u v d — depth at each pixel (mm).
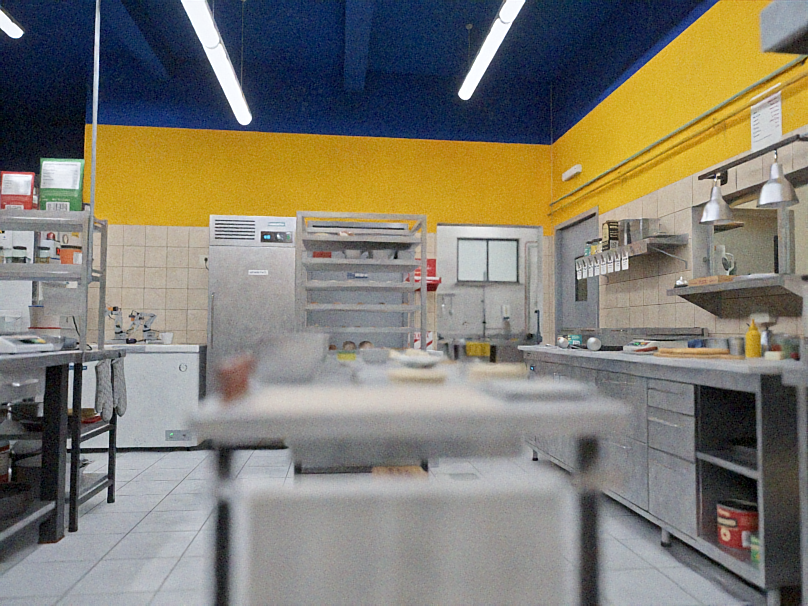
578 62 5339
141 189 5476
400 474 2394
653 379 2721
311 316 5683
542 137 5981
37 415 3274
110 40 5204
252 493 748
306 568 753
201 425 797
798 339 2706
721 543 2288
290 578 753
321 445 1267
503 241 8920
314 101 5711
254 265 4857
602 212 4822
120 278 5414
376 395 1009
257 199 5602
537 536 790
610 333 3794
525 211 5924
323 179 5688
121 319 5138
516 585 791
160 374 4742
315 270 3134
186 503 3364
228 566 822
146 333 5122
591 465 889
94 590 2238
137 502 3378
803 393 1866
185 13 4753
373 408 840
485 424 845
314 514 756
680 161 3729
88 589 2246
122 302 5407
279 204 5626
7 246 4541
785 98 2858
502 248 8919
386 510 765
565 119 5631
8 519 2460
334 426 819
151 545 2707
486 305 8750
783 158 2861
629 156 4384
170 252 5479
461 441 1304
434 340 5750
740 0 3187
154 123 5516
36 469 2895
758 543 2097
